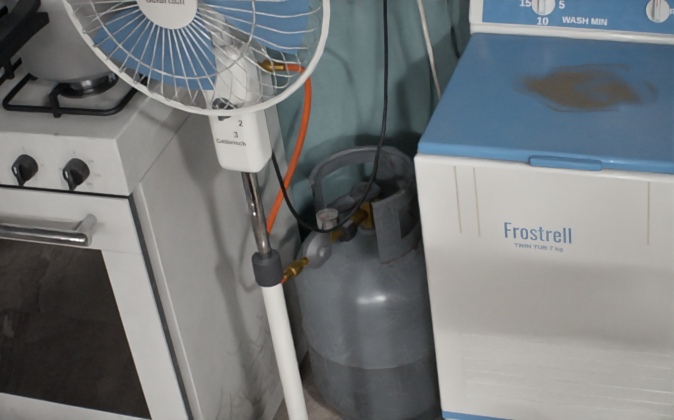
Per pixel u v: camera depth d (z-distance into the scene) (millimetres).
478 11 2084
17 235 1986
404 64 2406
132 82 1785
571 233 1849
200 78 1682
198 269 2203
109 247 2024
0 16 2219
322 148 2584
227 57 1752
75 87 2040
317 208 2384
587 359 1979
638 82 1906
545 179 1809
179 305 2146
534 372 2031
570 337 1965
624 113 1843
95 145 1914
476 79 1969
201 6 1718
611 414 2029
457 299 1992
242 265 2376
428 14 2326
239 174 2328
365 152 2410
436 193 1886
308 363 2746
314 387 2685
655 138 1783
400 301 2320
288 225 2571
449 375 2093
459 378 2090
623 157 1757
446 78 2395
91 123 1944
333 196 2647
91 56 1934
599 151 1775
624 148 1773
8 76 2084
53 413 2333
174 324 2146
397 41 2381
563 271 1894
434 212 1907
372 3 2350
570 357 1988
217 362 2308
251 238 2404
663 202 1767
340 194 2638
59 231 1963
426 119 2463
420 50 2377
